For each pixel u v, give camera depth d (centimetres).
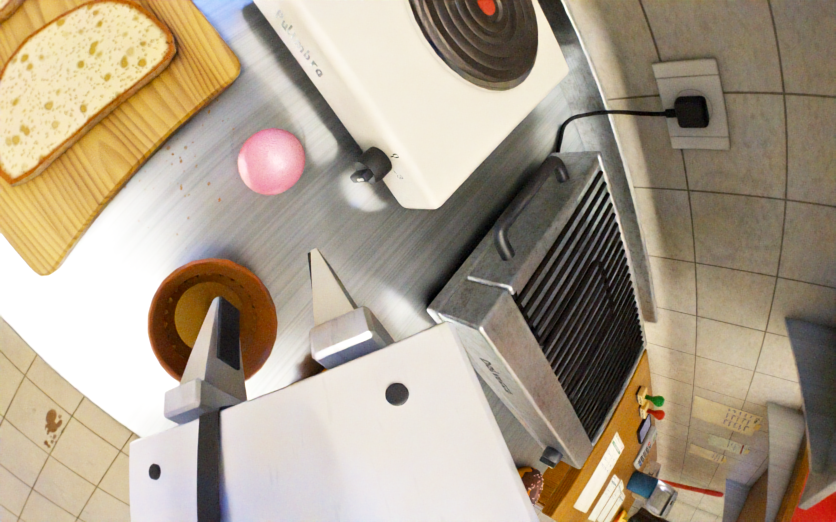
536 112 43.1
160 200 20.6
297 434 9.1
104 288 18.7
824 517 35.0
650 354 81.1
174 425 22.8
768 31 21.4
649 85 37.4
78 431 73.3
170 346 20.7
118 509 80.7
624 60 37.1
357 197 30.3
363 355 10.3
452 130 27.5
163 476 9.1
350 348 10.7
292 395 9.9
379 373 9.7
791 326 42.0
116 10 13.1
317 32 19.8
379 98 23.3
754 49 24.2
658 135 41.8
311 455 8.7
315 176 27.7
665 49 32.2
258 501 8.1
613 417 73.8
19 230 12.8
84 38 12.4
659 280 61.8
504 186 41.2
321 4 19.2
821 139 24.1
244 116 23.3
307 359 29.6
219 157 22.8
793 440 49.1
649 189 49.5
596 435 52.8
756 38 23.1
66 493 67.6
